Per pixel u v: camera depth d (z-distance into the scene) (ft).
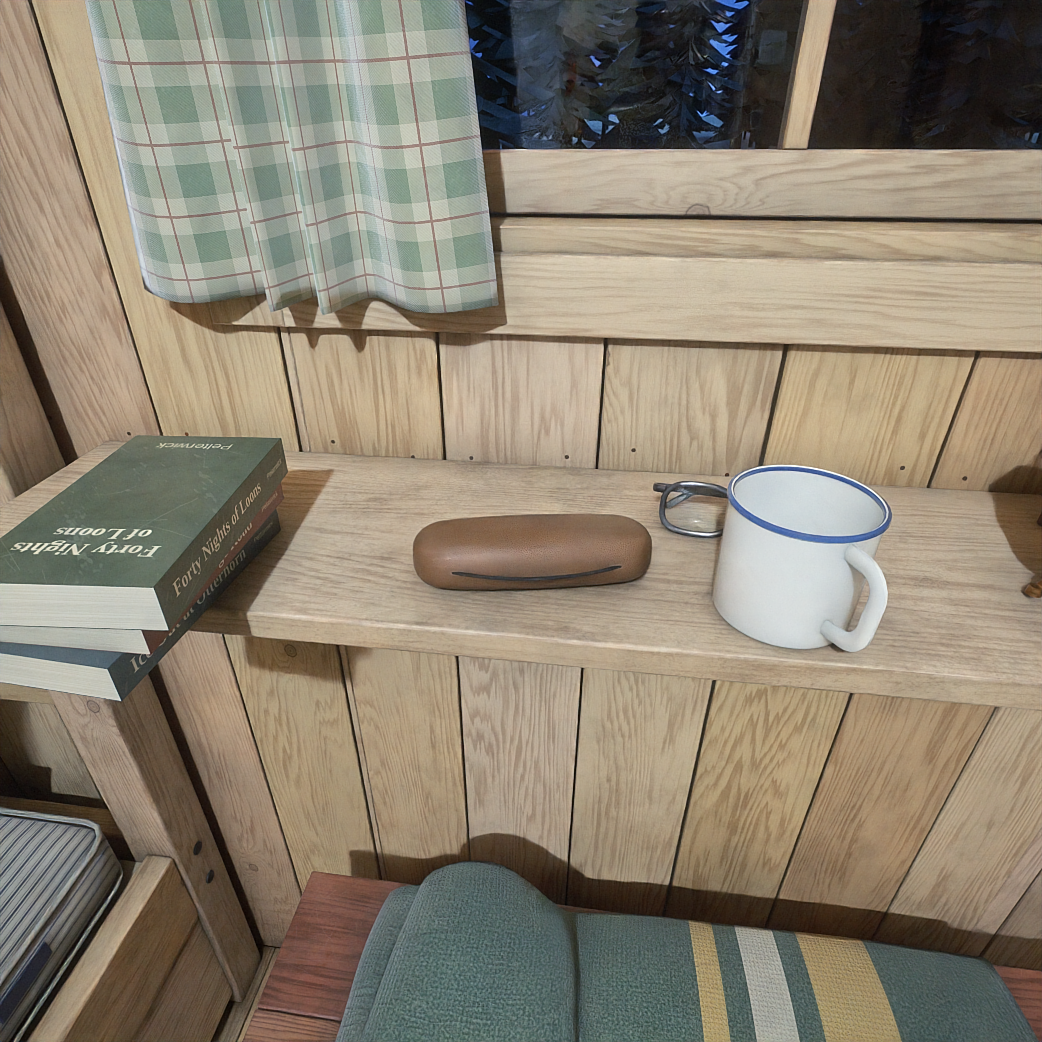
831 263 1.534
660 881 2.963
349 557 1.545
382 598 1.412
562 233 1.623
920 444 1.773
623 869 2.955
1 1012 2.208
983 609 1.372
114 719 2.418
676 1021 2.048
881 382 1.704
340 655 2.527
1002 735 2.254
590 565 1.364
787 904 2.916
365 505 1.755
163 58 1.375
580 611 1.371
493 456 1.969
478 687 2.482
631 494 1.801
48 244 1.818
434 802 2.886
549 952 2.030
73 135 1.662
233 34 1.323
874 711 2.275
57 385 2.049
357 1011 2.017
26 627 1.152
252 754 2.887
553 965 1.998
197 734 2.867
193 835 2.972
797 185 1.642
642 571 1.406
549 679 2.410
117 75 1.375
